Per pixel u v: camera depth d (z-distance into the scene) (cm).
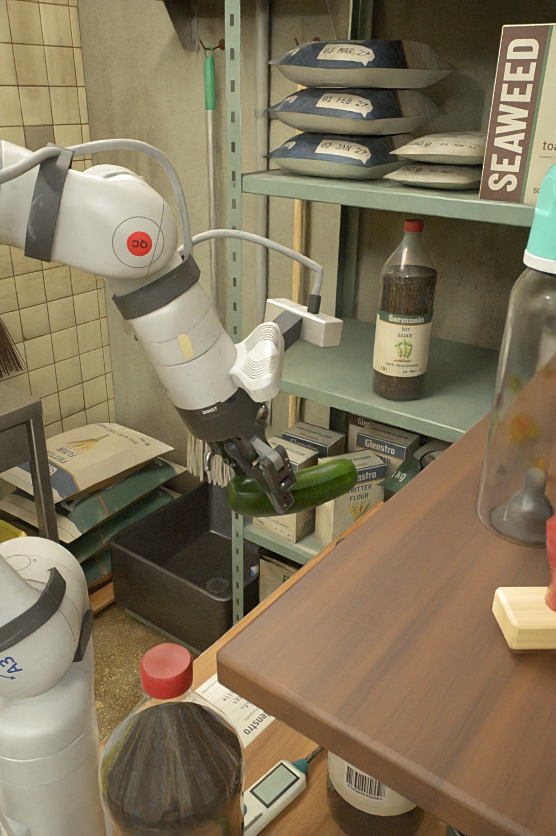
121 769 50.1
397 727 27.3
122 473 217.3
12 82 194.3
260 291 194.9
